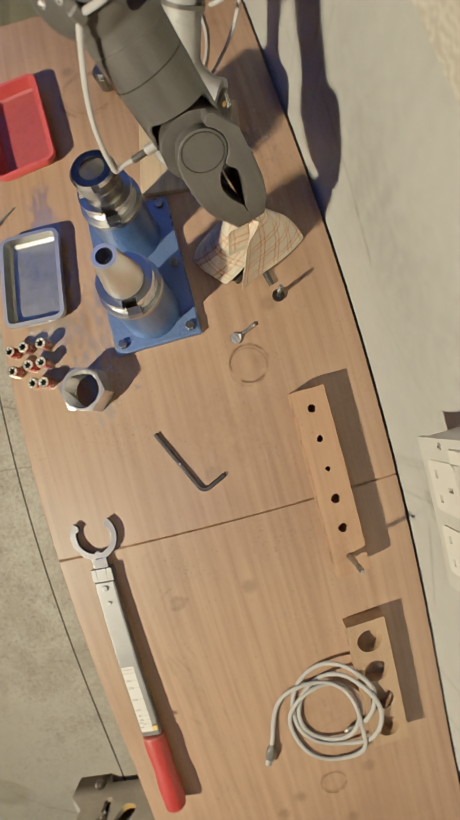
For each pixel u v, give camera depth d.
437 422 0.420
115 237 0.496
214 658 0.568
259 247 0.502
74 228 0.589
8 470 1.471
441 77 0.242
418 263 0.368
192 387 0.581
